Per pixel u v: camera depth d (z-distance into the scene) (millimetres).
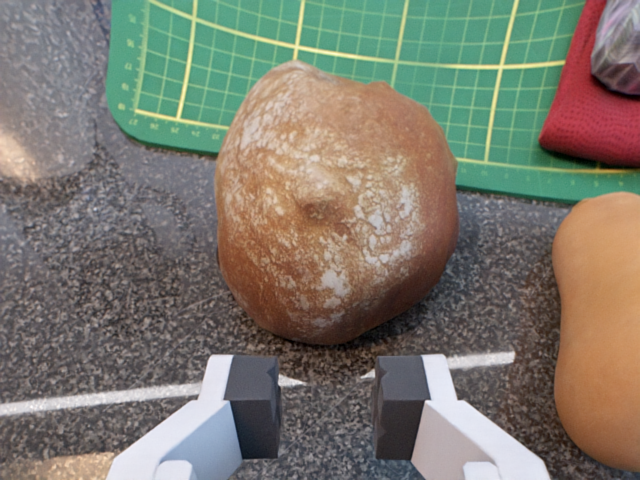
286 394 183
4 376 185
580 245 168
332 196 138
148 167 211
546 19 224
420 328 190
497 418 181
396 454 100
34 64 221
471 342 189
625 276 143
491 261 198
